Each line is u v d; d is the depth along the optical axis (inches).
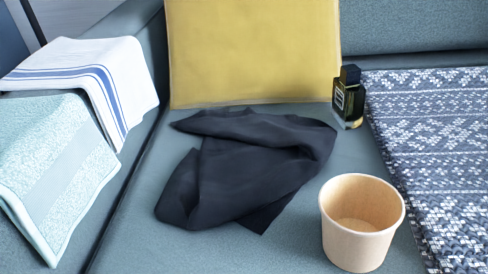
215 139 26.04
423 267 16.31
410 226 18.27
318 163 21.50
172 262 17.99
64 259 17.65
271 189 20.45
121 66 23.78
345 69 23.99
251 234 18.94
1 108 18.04
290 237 18.51
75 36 45.01
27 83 21.09
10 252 14.40
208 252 18.27
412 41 32.48
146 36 30.36
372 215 17.90
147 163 25.12
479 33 31.50
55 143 16.19
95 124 21.12
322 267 16.87
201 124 26.87
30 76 22.05
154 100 28.20
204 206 18.84
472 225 17.01
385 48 33.19
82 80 20.24
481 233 16.59
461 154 21.40
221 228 19.49
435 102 26.40
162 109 33.19
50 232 15.13
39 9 43.13
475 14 30.71
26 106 17.93
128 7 34.74
